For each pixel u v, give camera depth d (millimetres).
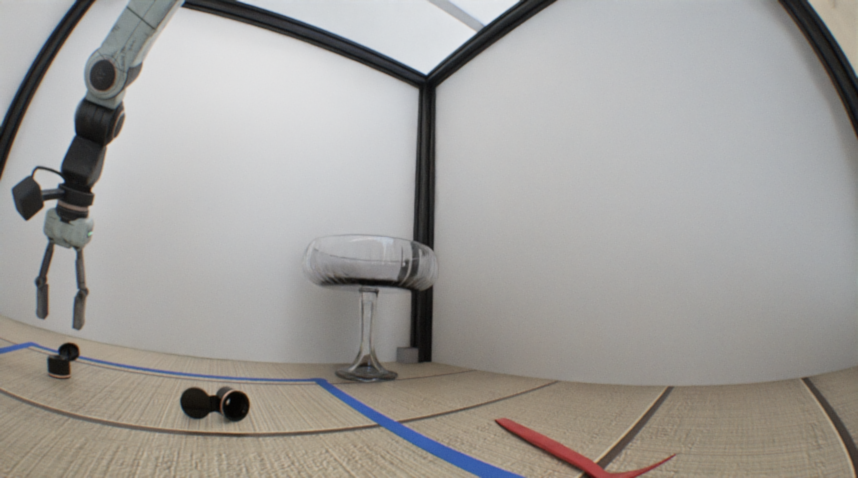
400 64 861
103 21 362
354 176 752
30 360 141
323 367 576
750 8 219
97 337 348
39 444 56
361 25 902
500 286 614
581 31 511
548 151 564
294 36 691
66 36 289
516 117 642
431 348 749
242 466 150
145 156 456
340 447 213
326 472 167
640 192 407
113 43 137
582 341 450
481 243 677
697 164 332
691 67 331
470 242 705
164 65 483
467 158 758
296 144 672
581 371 439
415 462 195
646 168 401
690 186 341
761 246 247
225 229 550
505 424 265
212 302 510
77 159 162
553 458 188
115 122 187
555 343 490
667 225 367
